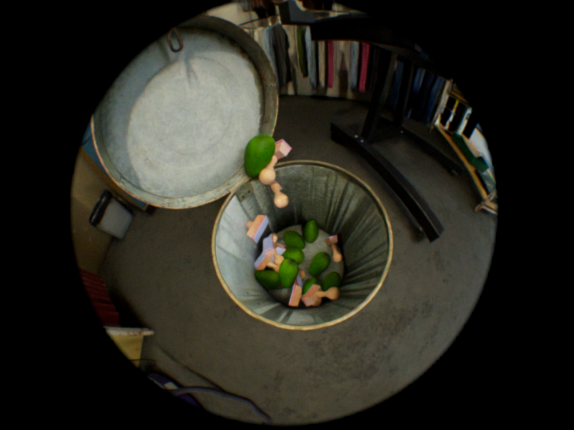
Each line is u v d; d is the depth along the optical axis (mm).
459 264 335
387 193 597
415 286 364
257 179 311
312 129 962
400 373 194
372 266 230
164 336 346
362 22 149
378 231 238
